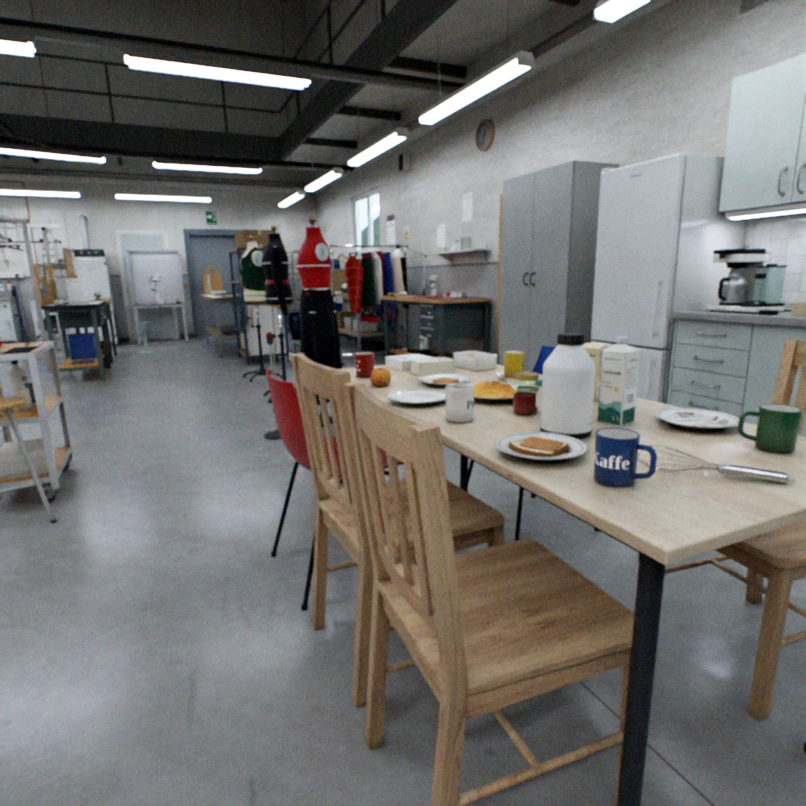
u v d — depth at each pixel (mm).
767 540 1388
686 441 1281
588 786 1223
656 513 901
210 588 2040
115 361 8005
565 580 1225
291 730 1390
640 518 884
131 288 9652
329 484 1516
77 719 1439
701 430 1368
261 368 6397
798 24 2950
